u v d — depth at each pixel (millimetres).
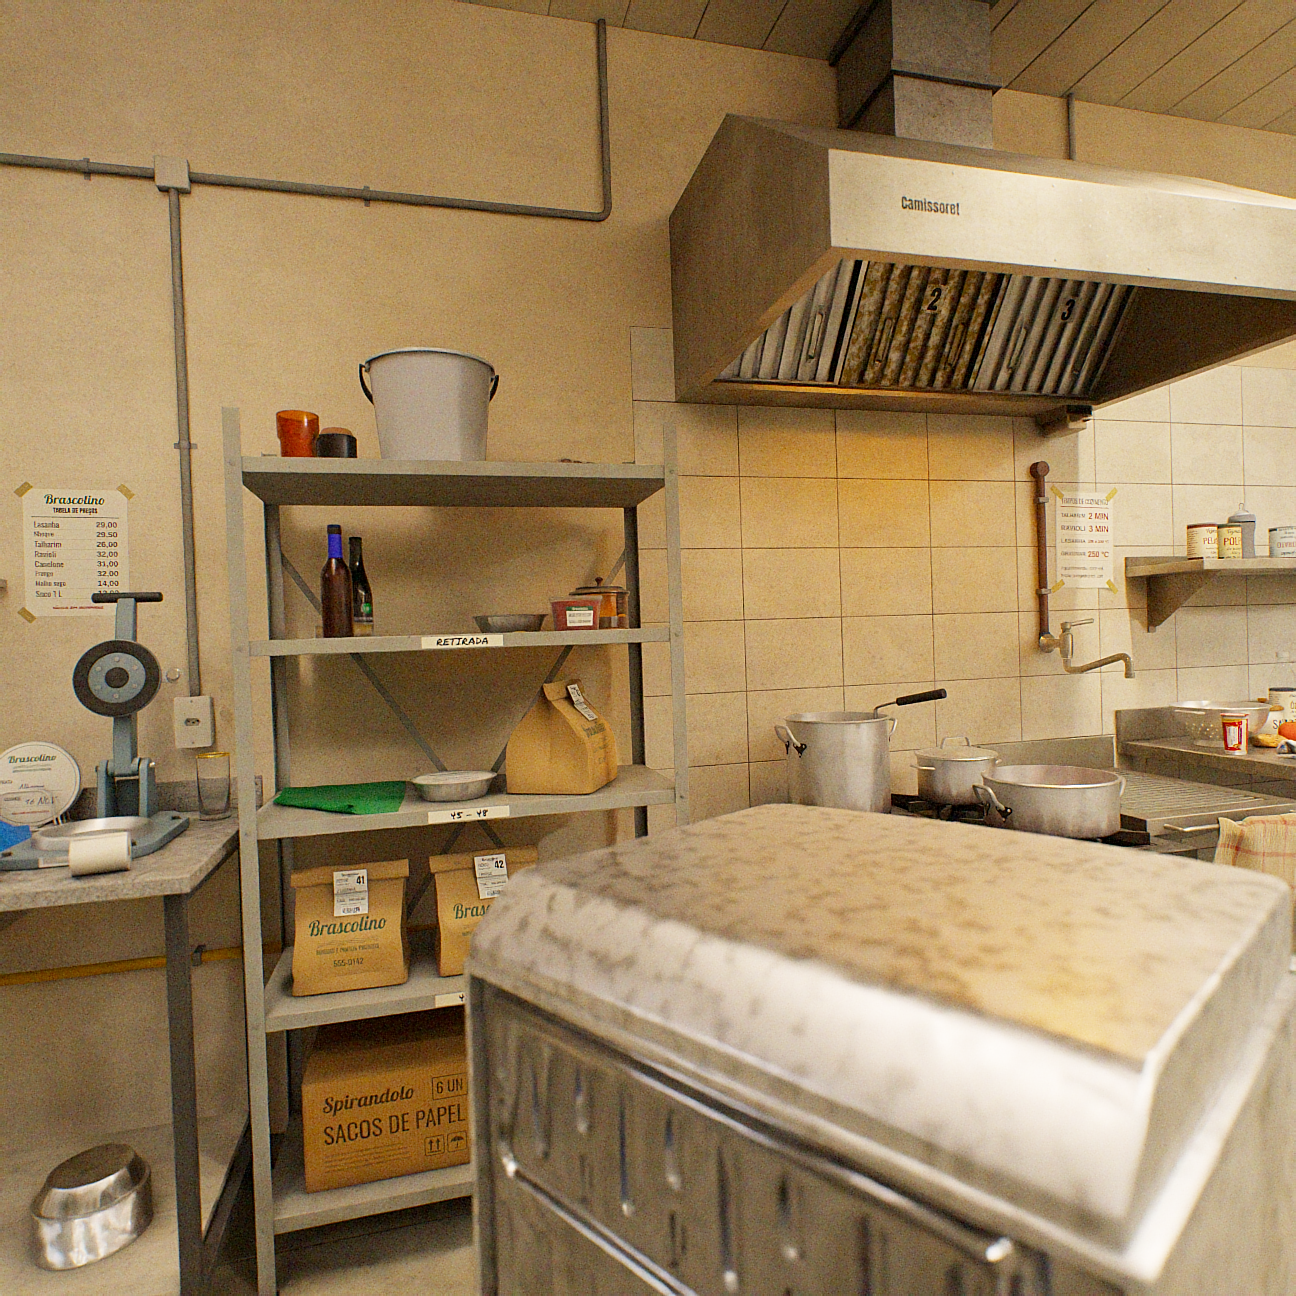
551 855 2196
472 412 1783
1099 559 2631
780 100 2353
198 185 1971
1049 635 2545
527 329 2173
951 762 2148
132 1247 1489
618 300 2235
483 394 1814
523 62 2166
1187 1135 588
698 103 2290
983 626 2525
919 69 2084
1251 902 840
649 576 2253
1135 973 680
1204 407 2738
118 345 1929
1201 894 869
